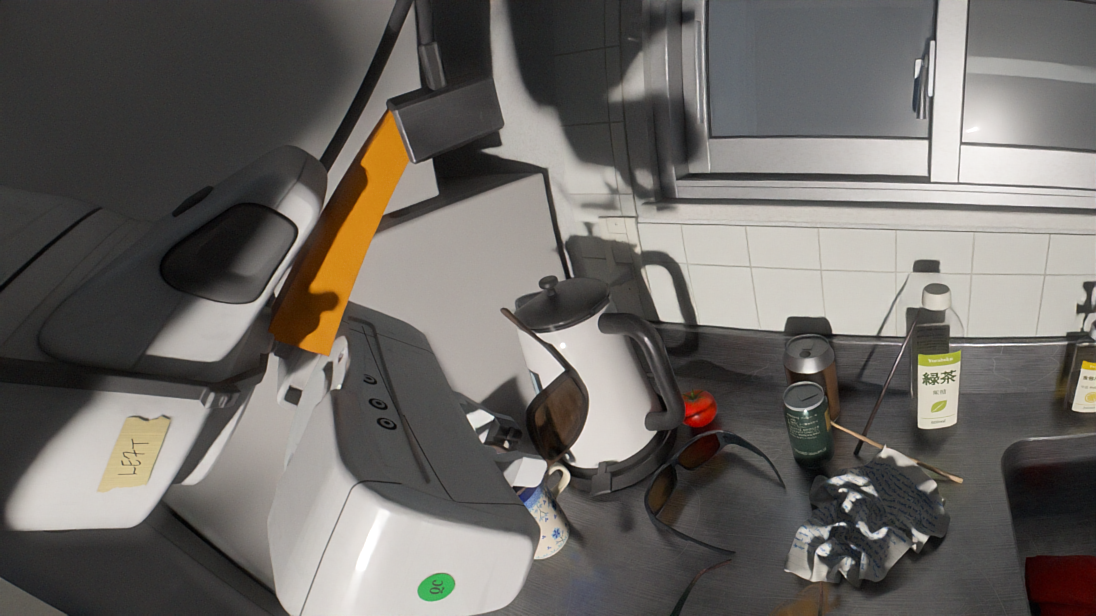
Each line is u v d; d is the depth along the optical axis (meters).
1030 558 0.519
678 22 0.492
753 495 0.426
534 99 0.455
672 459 0.413
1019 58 0.534
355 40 0.173
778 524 0.395
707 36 0.515
